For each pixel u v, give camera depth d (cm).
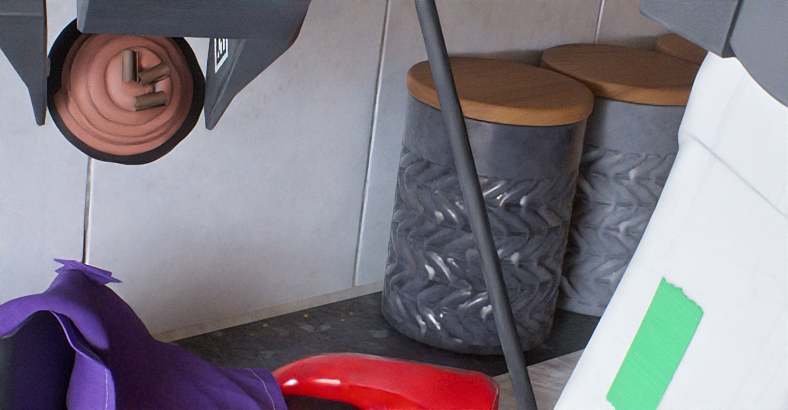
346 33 94.6
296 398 87.7
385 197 101.9
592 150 100.6
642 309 34.3
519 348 44.0
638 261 34.2
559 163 93.2
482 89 93.4
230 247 94.1
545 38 107.5
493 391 83.2
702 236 32.4
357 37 95.4
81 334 72.6
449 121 42.1
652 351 34.2
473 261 93.9
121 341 78.1
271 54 58.5
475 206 42.7
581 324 102.8
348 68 95.7
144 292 90.7
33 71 57.6
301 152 95.4
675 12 29.5
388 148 100.6
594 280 103.3
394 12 96.8
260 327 96.2
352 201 99.9
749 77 30.1
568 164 93.9
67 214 85.1
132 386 79.4
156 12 45.2
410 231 95.9
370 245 102.5
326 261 100.2
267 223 95.5
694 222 32.5
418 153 94.0
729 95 30.5
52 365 72.8
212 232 92.7
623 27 113.0
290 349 93.7
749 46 28.5
